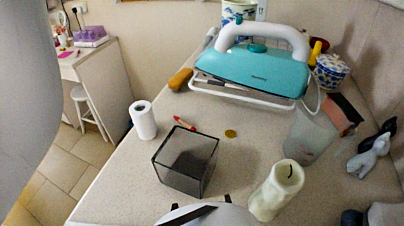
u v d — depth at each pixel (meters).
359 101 0.461
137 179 0.305
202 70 0.417
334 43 0.756
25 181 0.064
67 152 1.373
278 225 0.240
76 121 1.561
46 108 0.070
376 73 0.413
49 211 0.976
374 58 0.426
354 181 0.278
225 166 0.325
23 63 0.053
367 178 0.278
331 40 0.753
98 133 1.546
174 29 1.024
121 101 1.409
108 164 0.325
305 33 0.664
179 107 0.446
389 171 0.279
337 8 0.647
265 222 0.246
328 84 0.475
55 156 1.333
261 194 0.224
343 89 0.507
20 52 0.050
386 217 0.146
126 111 1.503
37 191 1.073
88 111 1.529
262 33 0.312
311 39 0.709
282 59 0.320
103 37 1.067
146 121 0.335
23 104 0.057
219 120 0.412
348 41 0.609
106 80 1.191
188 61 0.624
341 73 0.432
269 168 0.318
